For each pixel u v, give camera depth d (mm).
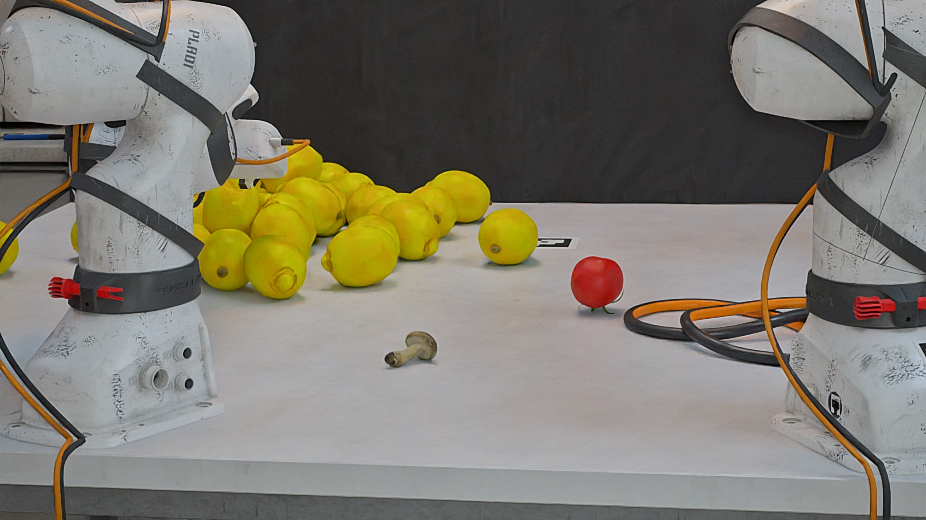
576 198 2839
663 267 2356
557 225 2658
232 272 2242
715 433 1650
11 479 1648
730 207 2772
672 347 1955
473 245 2525
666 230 2602
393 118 2859
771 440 1626
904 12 1562
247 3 2860
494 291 2240
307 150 2579
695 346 1957
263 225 2320
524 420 1703
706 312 2029
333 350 1973
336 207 2521
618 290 2098
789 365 1554
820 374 1619
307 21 2853
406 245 2404
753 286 2236
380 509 1606
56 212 2853
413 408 1749
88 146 1973
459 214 2663
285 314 2143
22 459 1642
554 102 2816
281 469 1603
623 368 1876
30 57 1626
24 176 3274
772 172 2787
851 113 1591
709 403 1745
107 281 1702
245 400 1789
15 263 2470
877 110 1551
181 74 1697
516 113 2822
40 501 1659
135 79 1674
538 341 1993
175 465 1619
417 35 2828
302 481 1602
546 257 2434
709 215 2710
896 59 1550
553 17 2789
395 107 2855
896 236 1580
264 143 2176
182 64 1695
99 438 1645
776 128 2771
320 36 2854
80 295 1706
